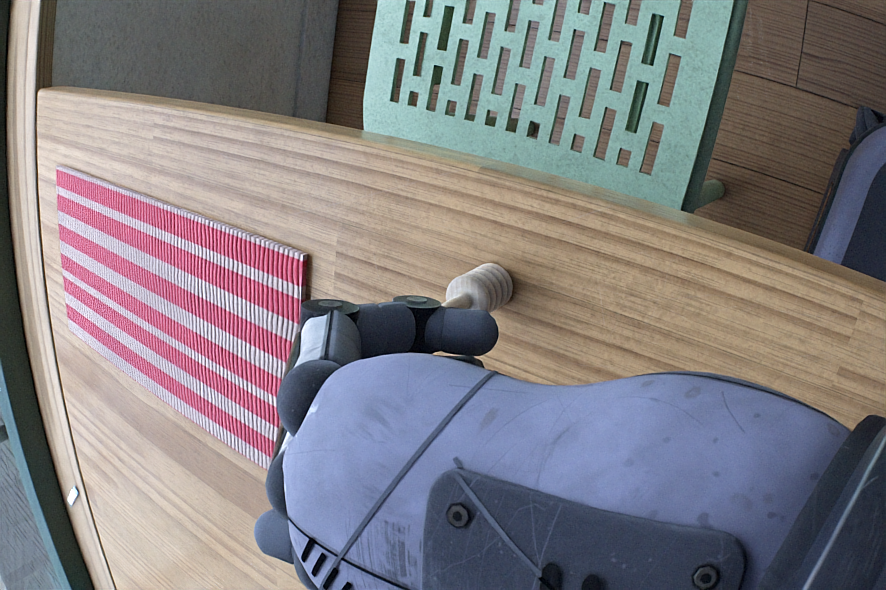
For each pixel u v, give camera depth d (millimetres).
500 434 76
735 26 440
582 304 265
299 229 338
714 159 882
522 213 267
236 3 945
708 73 463
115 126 411
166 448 500
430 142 630
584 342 269
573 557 66
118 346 487
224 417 425
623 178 534
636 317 253
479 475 74
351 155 305
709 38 452
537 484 71
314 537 92
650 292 247
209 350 410
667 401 70
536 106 557
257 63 1043
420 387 84
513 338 288
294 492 94
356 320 136
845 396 212
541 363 284
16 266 845
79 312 515
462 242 287
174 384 450
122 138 409
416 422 81
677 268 238
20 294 864
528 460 73
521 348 287
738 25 440
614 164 534
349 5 1133
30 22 646
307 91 1166
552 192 258
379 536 82
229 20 948
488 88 576
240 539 479
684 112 485
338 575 91
